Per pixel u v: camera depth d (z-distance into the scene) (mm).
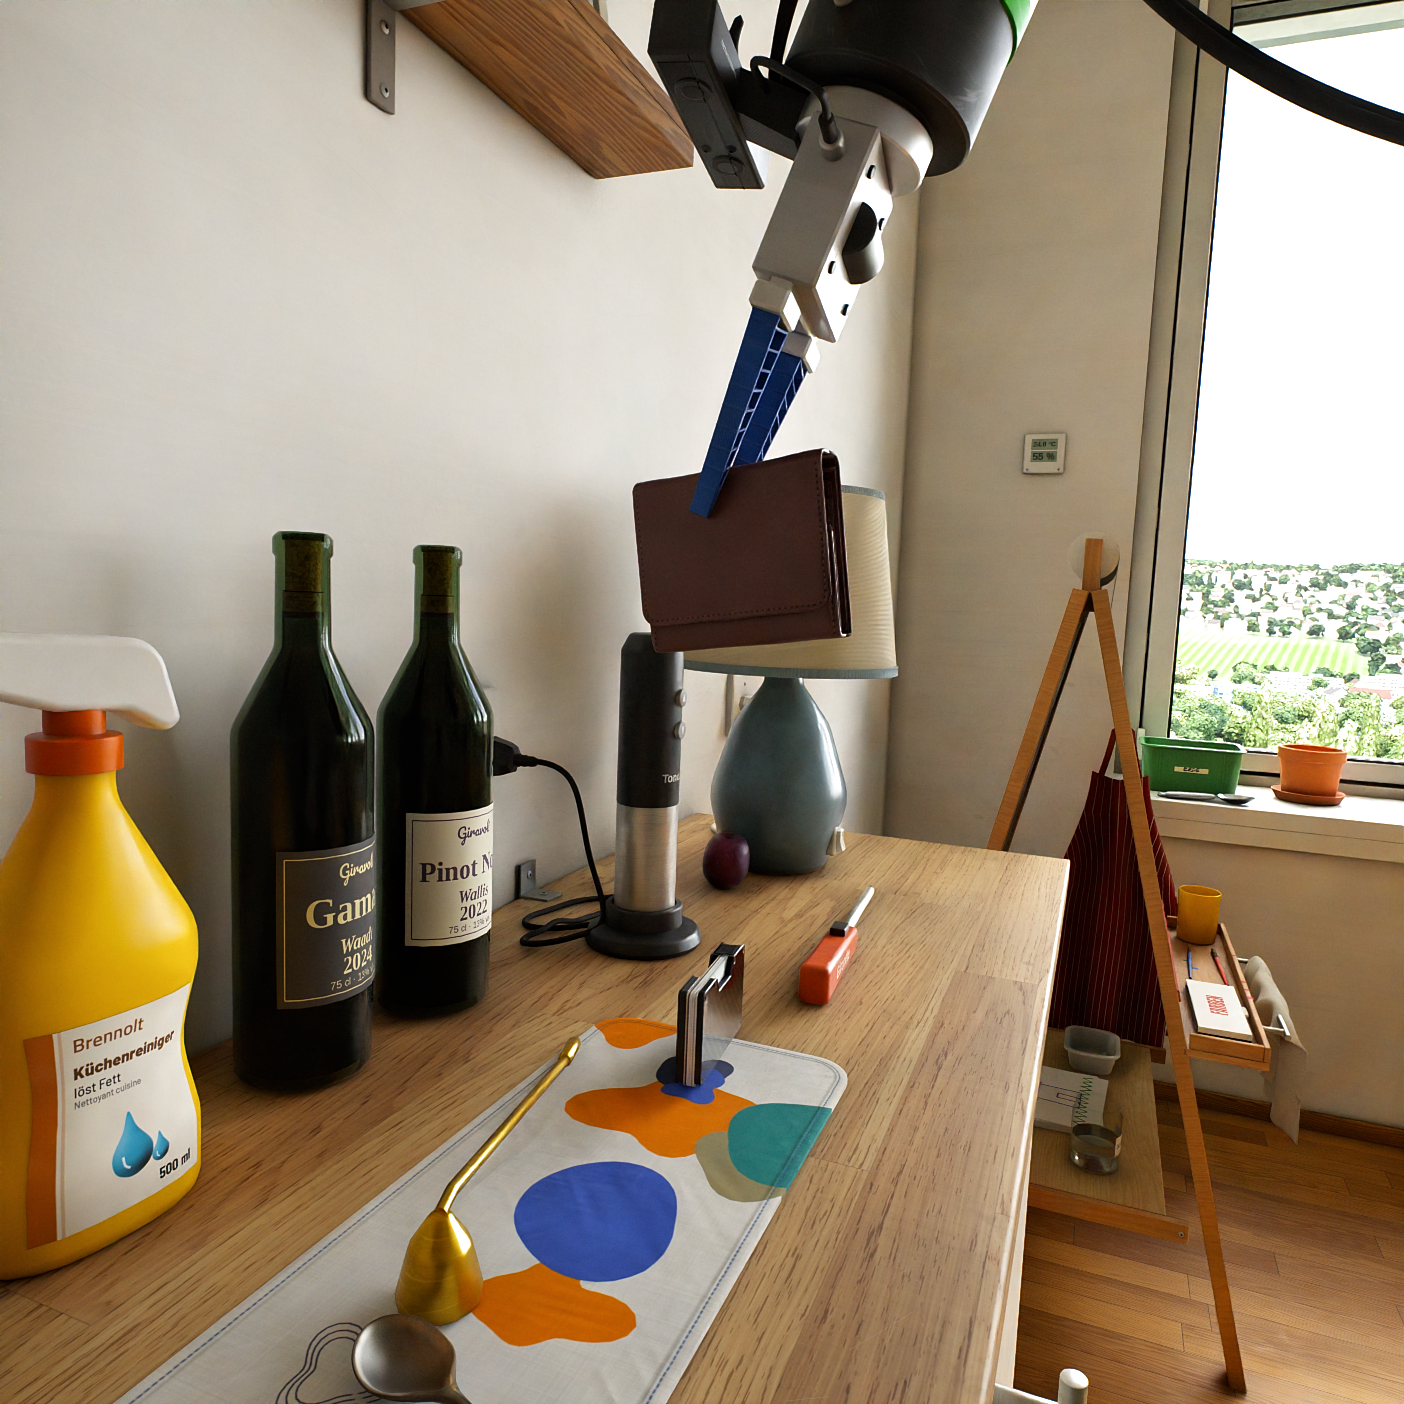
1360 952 2101
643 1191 456
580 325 926
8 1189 379
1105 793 2032
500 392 815
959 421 2315
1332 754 2189
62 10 466
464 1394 337
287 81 591
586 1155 483
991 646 2330
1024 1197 783
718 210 1208
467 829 630
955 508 2335
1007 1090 572
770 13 1320
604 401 979
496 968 725
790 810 971
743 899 916
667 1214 439
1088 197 2176
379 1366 344
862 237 470
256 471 591
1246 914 2176
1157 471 2458
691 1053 550
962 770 2378
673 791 770
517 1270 399
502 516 832
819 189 457
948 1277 410
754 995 695
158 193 519
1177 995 1406
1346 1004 2118
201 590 562
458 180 745
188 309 540
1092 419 2210
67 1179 390
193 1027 579
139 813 536
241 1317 368
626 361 1016
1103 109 2151
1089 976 2071
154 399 525
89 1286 385
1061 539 2254
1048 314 2226
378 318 677
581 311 926
